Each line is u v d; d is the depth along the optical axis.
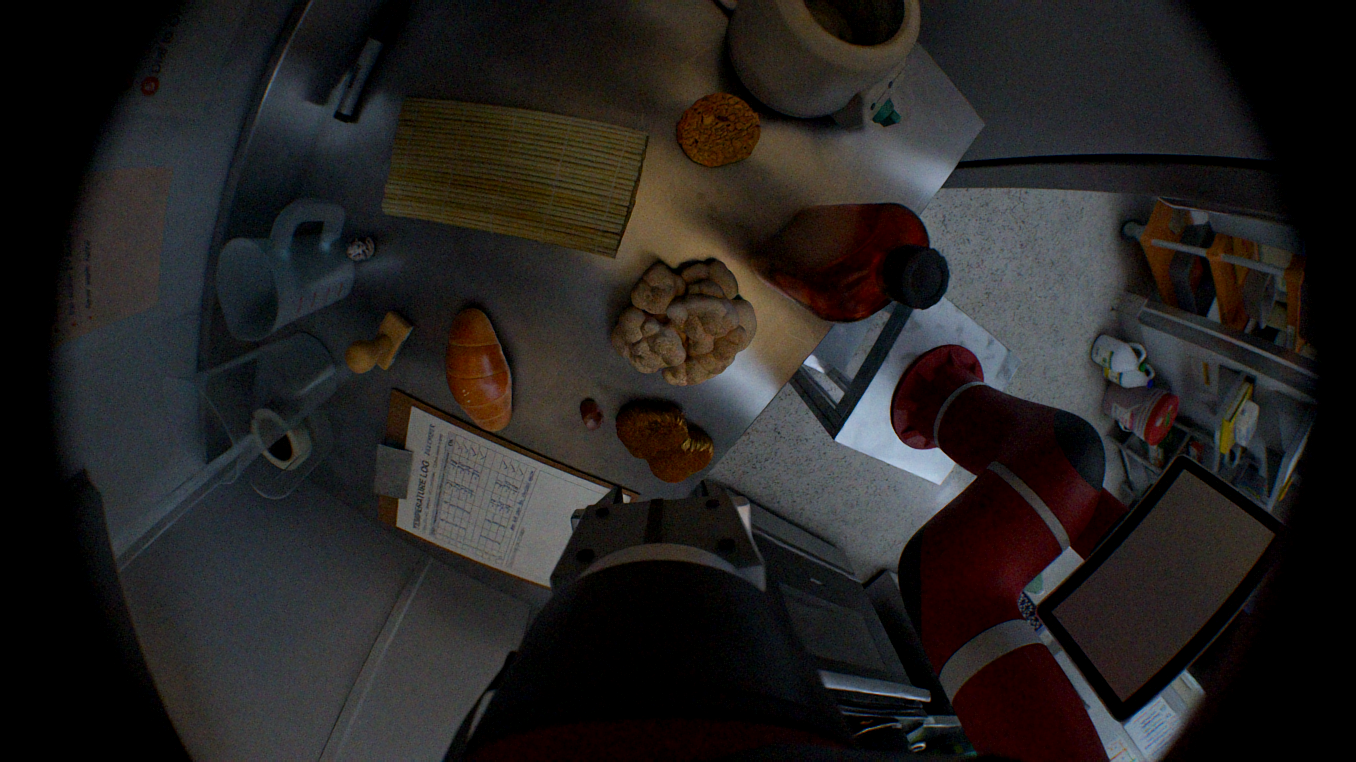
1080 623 0.264
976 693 0.237
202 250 0.227
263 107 0.197
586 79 0.300
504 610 0.565
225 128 0.185
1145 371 1.453
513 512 0.468
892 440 0.687
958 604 0.311
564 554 0.134
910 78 0.308
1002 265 1.300
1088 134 0.263
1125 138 0.224
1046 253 1.286
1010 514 0.322
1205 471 0.220
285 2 0.158
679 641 0.062
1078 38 0.186
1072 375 1.538
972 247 1.268
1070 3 0.164
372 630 0.395
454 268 0.356
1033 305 1.375
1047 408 0.398
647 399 0.425
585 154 0.320
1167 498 0.249
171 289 0.206
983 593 0.304
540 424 0.428
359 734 0.282
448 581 0.539
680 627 0.067
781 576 1.230
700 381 0.370
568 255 0.362
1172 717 1.414
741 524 0.152
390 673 0.368
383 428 0.416
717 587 0.085
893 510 1.734
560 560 0.130
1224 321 0.891
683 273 0.354
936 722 1.003
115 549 0.182
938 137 0.333
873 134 0.332
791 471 1.585
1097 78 0.202
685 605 0.075
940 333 0.611
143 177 0.130
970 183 0.532
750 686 0.053
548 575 0.516
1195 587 0.181
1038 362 1.488
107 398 0.160
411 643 0.420
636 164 0.325
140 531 0.222
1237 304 0.852
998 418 0.460
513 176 0.322
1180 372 1.171
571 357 0.401
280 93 0.205
